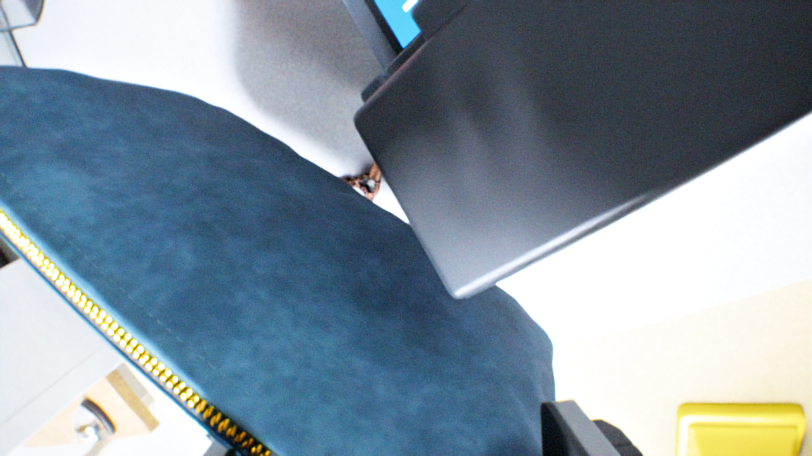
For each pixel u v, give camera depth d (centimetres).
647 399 113.7
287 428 8.3
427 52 8.2
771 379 97.8
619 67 6.5
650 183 6.6
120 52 30.1
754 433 97.9
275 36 25.0
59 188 10.4
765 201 19.2
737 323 95.6
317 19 23.6
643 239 22.2
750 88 5.6
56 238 9.4
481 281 8.5
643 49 6.3
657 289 23.1
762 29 5.4
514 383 12.0
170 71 29.1
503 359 12.9
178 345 8.8
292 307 10.9
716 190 19.8
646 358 108.5
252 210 13.4
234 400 8.4
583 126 7.0
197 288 9.9
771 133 5.7
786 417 95.8
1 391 41.1
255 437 8.1
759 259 20.3
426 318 13.4
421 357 11.7
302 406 8.8
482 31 7.5
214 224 12.2
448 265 8.8
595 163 7.0
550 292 25.6
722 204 20.0
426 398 10.4
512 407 11.0
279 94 26.6
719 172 19.5
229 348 9.2
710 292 22.0
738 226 20.1
